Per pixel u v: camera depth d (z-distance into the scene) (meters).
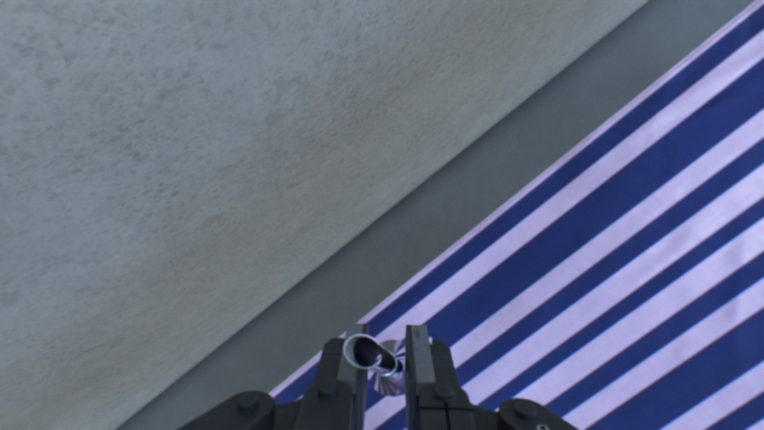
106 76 0.328
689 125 0.360
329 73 0.505
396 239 1.245
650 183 0.365
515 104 1.146
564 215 0.379
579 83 1.148
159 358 1.054
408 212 1.240
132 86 0.350
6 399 0.701
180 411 1.384
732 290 0.347
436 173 1.227
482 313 0.392
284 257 1.001
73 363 0.749
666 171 0.362
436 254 1.215
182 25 0.332
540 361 0.378
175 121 0.414
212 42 0.363
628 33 1.126
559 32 0.886
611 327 0.366
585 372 0.369
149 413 1.411
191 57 0.363
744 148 0.350
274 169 0.617
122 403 1.197
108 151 0.393
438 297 0.402
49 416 0.904
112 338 0.765
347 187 0.870
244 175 0.578
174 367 1.224
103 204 0.449
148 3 0.301
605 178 0.373
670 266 0.358
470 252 0.397
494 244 0.392
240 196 0.621
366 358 0.137
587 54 1.147
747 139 0.349
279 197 0.707
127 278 0.615
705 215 0.354
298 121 0.550
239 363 1.343
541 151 1.162
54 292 0.529
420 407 0.113
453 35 0.616
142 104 0.372
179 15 0.324
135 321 0.765
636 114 0.370
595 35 1.072
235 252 0.787
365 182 0.914
